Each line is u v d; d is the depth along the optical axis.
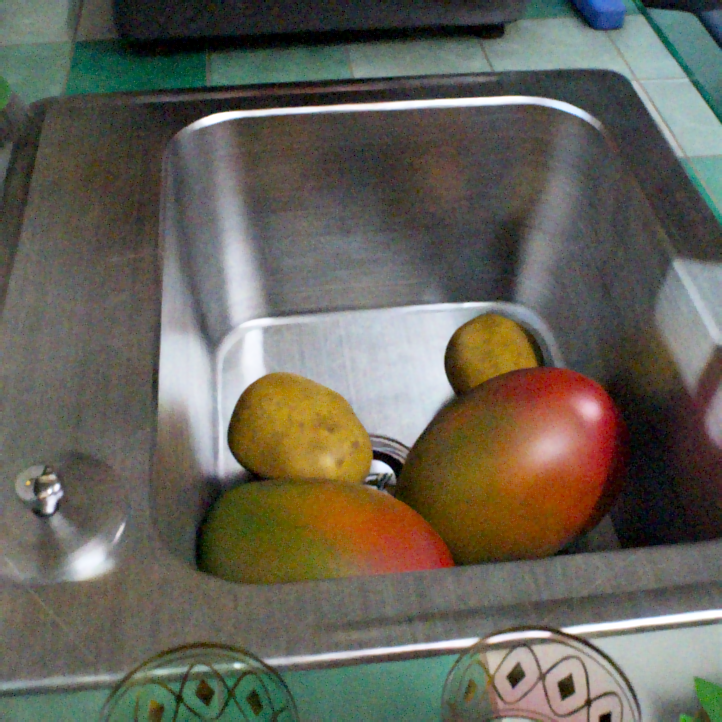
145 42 0.713
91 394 0.472
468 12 0.708
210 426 0.673
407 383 0.720
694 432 0.531
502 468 0.541
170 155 0.627
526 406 0.551
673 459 0.557
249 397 0.624
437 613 0.389
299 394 0.620
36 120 0.647
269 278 0.744
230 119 0.657
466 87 0.682
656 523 0.581
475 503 0.545
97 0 0.785
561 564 0.406
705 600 0.391
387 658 0.376
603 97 0.675
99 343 0.497
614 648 0.381
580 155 0.675
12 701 0.362
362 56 0.718
